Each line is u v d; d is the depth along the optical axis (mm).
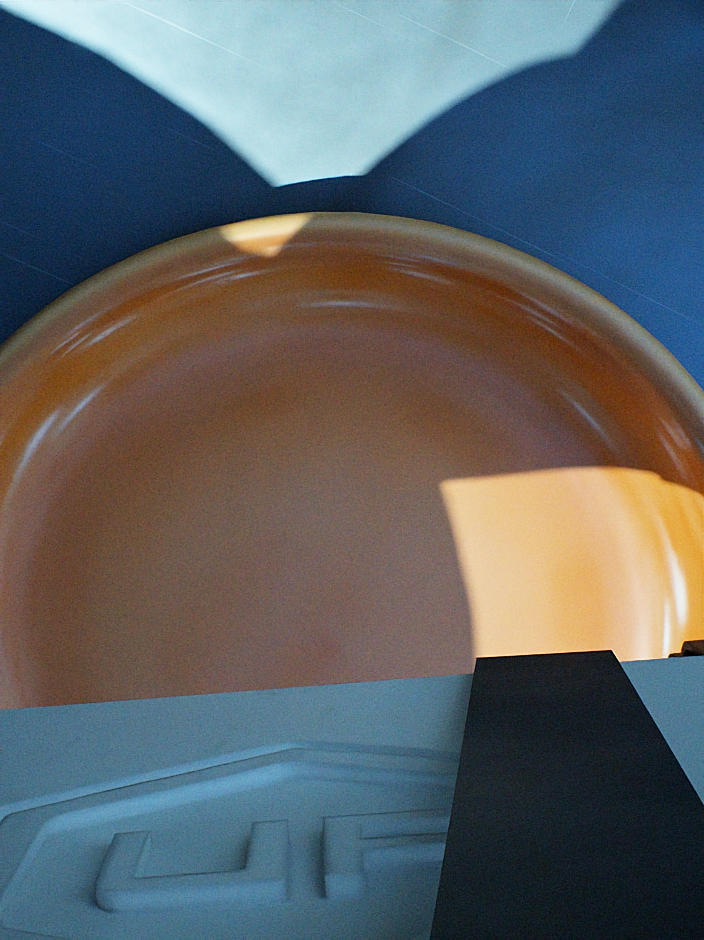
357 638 269
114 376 255
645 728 80
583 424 261
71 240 258
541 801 64
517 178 258
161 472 261
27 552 265
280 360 257
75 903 72
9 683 272
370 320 255
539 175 258
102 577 266
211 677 271
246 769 91
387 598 268
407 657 271
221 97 252
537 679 102
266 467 261
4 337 262
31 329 234
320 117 253
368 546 265
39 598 268
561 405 260
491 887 51
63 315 233
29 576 267
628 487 265
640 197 259
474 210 259
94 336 244
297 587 266
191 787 88
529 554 267
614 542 269
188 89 251
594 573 270
